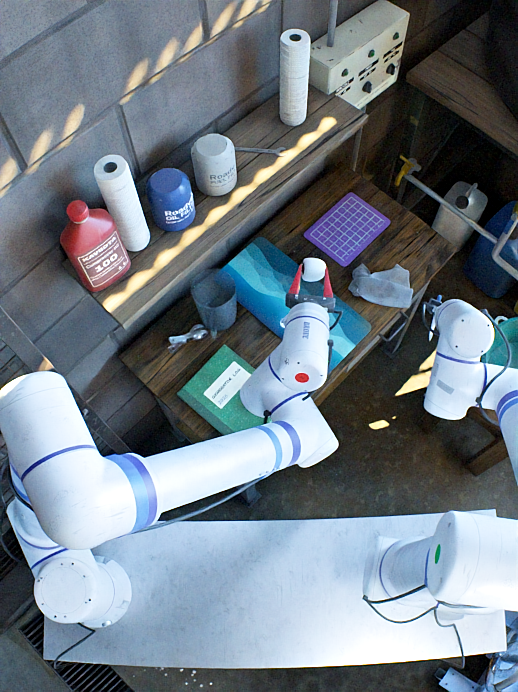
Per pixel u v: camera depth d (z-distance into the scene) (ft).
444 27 6.425
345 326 5.879
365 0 4.854
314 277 5.006
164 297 5.915
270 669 7.093
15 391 3.037
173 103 4.038
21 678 7.043
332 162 6.744
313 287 6.053
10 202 3.509
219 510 7.921
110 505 2.918
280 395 4.328
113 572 5.031
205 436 5.505
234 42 4.041
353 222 6.347
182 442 8.297
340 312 4.617
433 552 2.834
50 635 5.001
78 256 3.723
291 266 6.153
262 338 5.868
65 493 2.826
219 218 4.385
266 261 6.183
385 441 8.226
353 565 5.210
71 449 2.953
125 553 5.298
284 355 4.112
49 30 2.869
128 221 3.949
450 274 9.213
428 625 4.970
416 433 8.255
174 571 5.229
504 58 5.505
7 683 7.011
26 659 7.146
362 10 4.893
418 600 3.880
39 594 4.290
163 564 5.255
